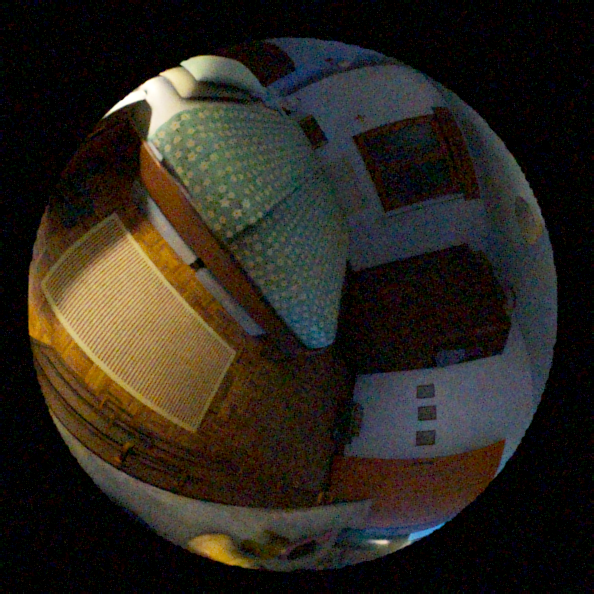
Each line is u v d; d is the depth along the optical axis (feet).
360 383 8.968
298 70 3.898
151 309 2.842
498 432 3.642
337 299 4.396
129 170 2.549
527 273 4.196
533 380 3.376
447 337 6.120
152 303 2.872
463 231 8.275
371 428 7.134
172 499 0.362
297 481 4.729
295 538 0.657
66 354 1.522
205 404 3.275
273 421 4.611
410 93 4.483
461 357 6.204
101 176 2.038
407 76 3.579
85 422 0.522
